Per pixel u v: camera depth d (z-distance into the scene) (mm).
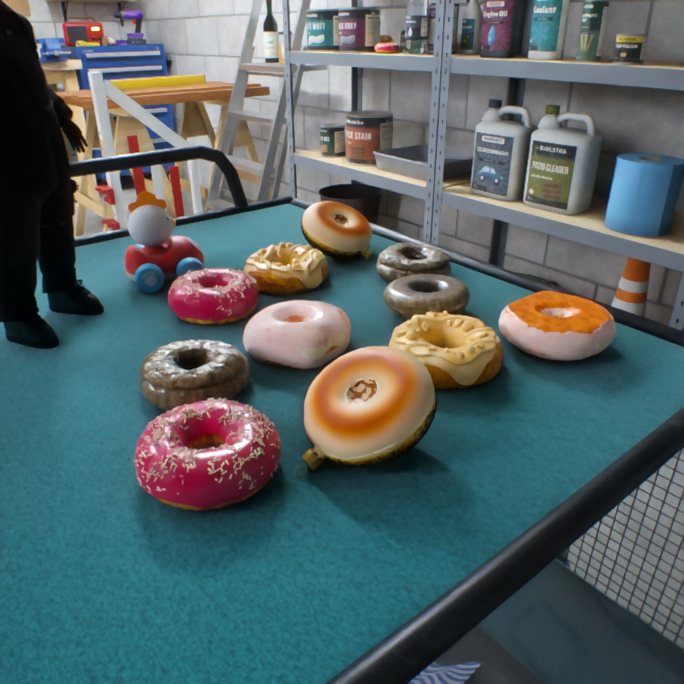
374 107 2728
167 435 359
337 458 370
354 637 275
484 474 376
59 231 545
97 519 343
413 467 383
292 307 525
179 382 429
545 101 2052
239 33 3417
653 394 457
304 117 3168
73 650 269
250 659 265
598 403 446
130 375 487
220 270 606
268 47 2882
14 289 513
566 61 1612
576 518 332
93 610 288
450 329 505
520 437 410
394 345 486
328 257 735
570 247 2147
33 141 472
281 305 525
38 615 285
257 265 631
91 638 274
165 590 299
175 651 269
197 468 335
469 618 280
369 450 357
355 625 281
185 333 554
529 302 527
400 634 268
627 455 381
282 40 2744
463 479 372
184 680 257
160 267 648
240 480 340
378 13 2182
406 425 357
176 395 428
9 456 394
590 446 400
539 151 1756
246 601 293
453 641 273
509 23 1706
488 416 433
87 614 286
